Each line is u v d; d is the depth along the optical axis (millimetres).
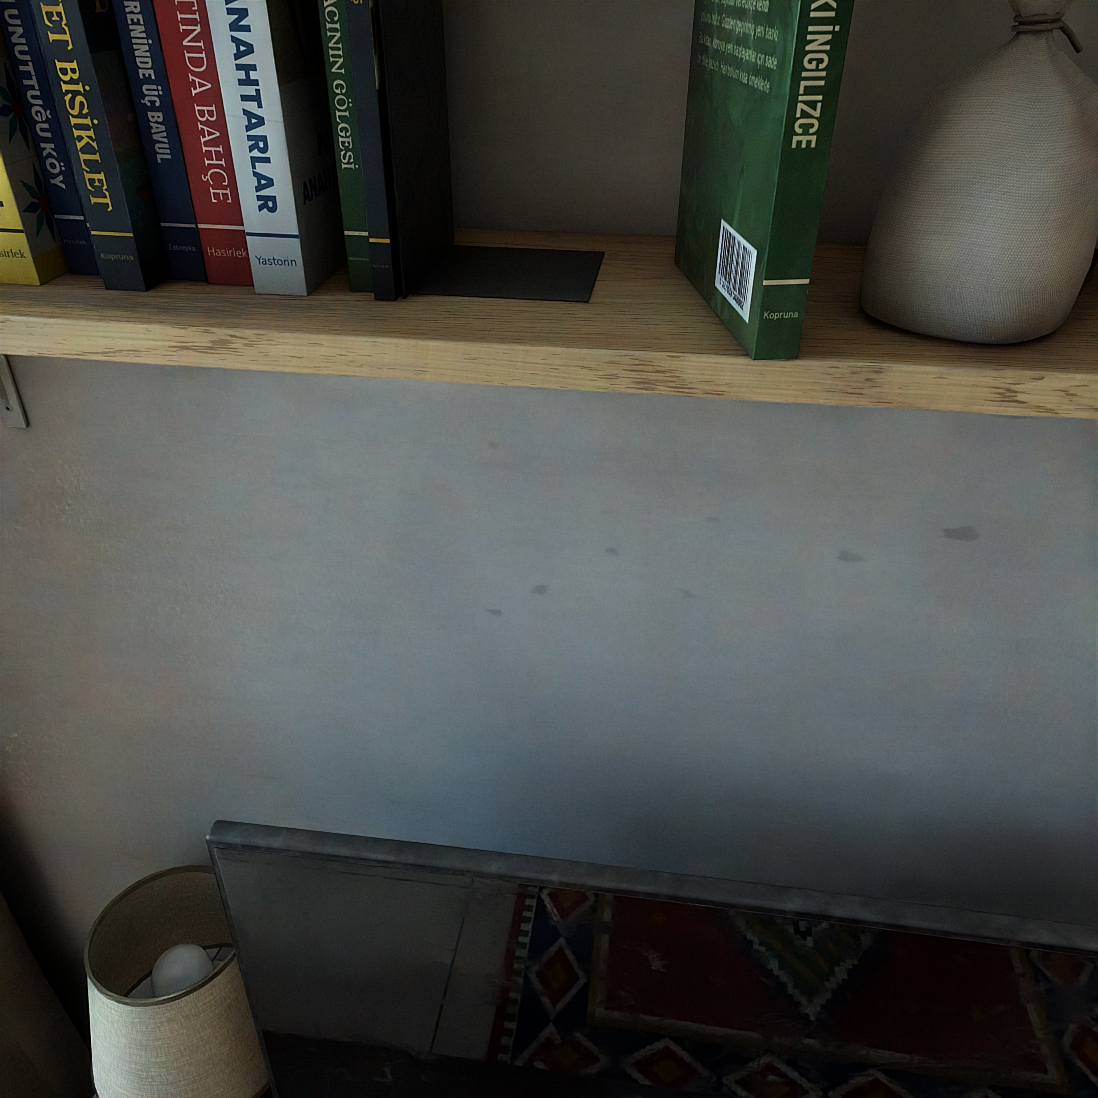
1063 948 672
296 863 743
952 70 562
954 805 864
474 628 834
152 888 1006
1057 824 858
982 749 825
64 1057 1177
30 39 484
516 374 464
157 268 531
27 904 1155
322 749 943
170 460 785
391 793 963
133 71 485
